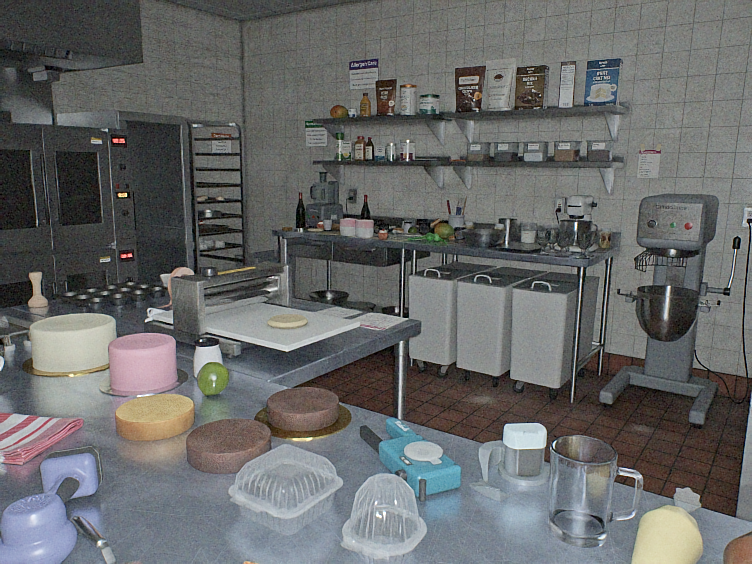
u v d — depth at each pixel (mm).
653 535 776
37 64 4018
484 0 4412
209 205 5734
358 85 5136
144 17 4975
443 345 4060
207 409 1309
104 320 1629
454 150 4719
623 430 3367
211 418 1263
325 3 5115
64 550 767
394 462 1025
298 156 5634
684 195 3526
